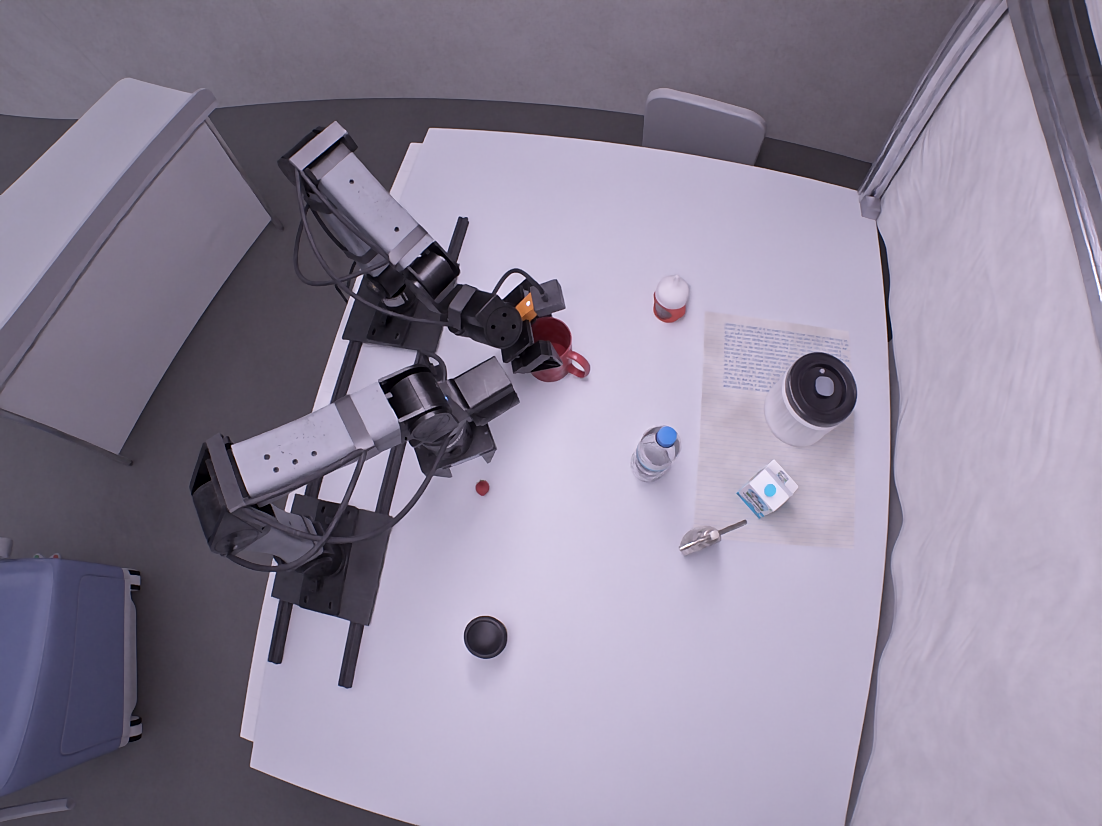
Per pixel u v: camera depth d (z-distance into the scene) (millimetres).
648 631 899
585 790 815
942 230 853
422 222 1178
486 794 818
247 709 873
